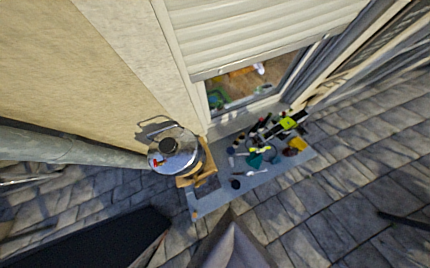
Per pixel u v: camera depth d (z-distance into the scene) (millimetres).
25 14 191
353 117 2122
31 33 205
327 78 896
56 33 212
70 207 1572
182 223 1425
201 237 1357
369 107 2218
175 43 340
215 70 486
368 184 1594
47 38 213
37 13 193
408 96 2308
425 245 1333
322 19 513
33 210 1582
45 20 199
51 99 287
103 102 337
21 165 1883
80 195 1633
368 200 1513
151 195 1588
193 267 842
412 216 1440
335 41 702
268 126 1036
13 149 269
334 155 1790
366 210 1459
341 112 2186
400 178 1628
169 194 1586
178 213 1511
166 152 371
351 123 2062
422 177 1635
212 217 1444
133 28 236
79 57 243
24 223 1523
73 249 715
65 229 1464
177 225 1418
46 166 1775
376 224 1399
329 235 1349
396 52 1519
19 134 274
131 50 262
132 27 234
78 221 1493
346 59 773
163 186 1638
